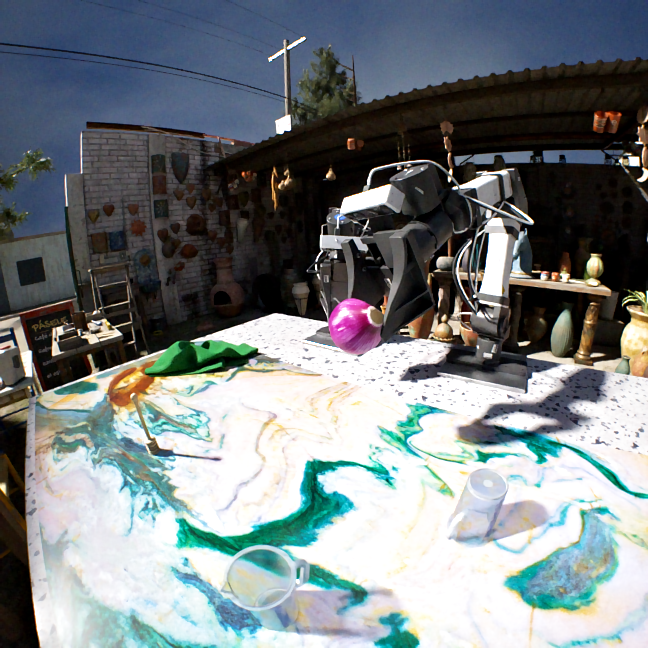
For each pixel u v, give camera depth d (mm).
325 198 6939
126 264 2419
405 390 564
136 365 721
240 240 5272
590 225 3586
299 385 606
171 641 138
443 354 721
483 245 4949
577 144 3249
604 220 3391
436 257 5574
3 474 694
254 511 295
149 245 3968
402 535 255
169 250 4116
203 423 472
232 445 417
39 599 135
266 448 411
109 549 212
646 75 1030
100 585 170
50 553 184
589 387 471
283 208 6106
